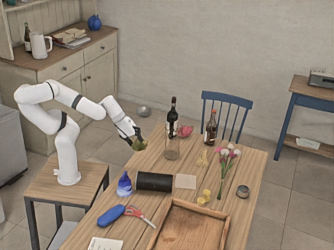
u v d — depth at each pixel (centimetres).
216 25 348.2
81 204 192.6
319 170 345.7
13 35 315.5
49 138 327.0
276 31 328.9
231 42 349.9
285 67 340.4
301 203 306.6
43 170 210.9
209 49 362.2
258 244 267.6
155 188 192.9
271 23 327.5
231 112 385.3
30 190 197.0
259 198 307.6
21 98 172.5
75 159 198.0
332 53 319.5
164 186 191.9
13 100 317.8
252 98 368.0
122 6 380.1
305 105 317.4
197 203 192.4
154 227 176.3
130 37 393.3
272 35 331.8
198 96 392.6
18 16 315.5
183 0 350.3
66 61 320.2
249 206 193.3
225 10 338.4
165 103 415.1
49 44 331.6
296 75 335.0
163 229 174.8
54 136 334.4
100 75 380.3
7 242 257.5
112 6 385.0
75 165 199.7
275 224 284.9
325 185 328.3
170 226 176.6
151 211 185.5
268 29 330.8
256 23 332.6
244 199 197.5
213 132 231.1
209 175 212.2
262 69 349.9
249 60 350.9
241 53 350.9
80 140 361.4
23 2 299.2
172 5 357.1
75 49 326.6
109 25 397.3
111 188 198.0
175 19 362.4
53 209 283.6
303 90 309.3
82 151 346.6
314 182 330.5
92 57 356.3
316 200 311.1
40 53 300.6
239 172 216.5
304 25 317.8
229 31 345.8
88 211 183.3
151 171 211.9
